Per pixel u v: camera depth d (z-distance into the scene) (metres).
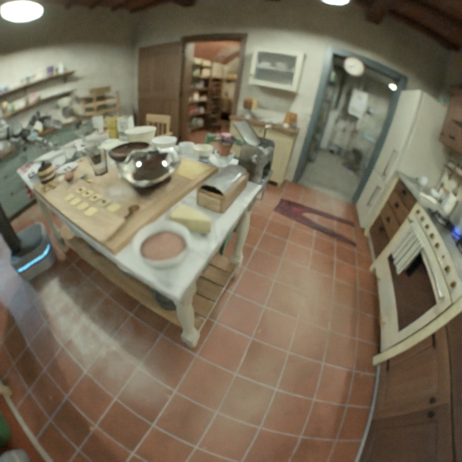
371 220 2.032
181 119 3.054
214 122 4.871
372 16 0.885
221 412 0.736
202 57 3.689
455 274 0.551
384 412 0.521
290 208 2.283
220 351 1.019
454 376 0.258
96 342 0.895
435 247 0.782
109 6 1.227
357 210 2.432
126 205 0.562
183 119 3.086
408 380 0.535
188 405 0.744
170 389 0.799
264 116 2.505
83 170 0.726
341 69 3.607
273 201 2.378
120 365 0.834
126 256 0.444
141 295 1.030
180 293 0.394
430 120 1.086
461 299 0.448
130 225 0.496
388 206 1.662
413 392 0.439
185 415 0.695
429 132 1.162
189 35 2.030
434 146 1.201
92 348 0.857
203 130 4.831
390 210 1.597
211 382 0.867
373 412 0.601
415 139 1.299
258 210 2.184
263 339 1.105
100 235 0.451
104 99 2.461
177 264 0.451
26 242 1.023
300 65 1.683
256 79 2.177
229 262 1.319
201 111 4.470
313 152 4.178
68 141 1.929
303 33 1.568
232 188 0.628
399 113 1.495
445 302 0.558
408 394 0.462
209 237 0.536
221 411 0.740
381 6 0.614
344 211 2.462
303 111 2.245
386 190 1.765
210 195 0.600
